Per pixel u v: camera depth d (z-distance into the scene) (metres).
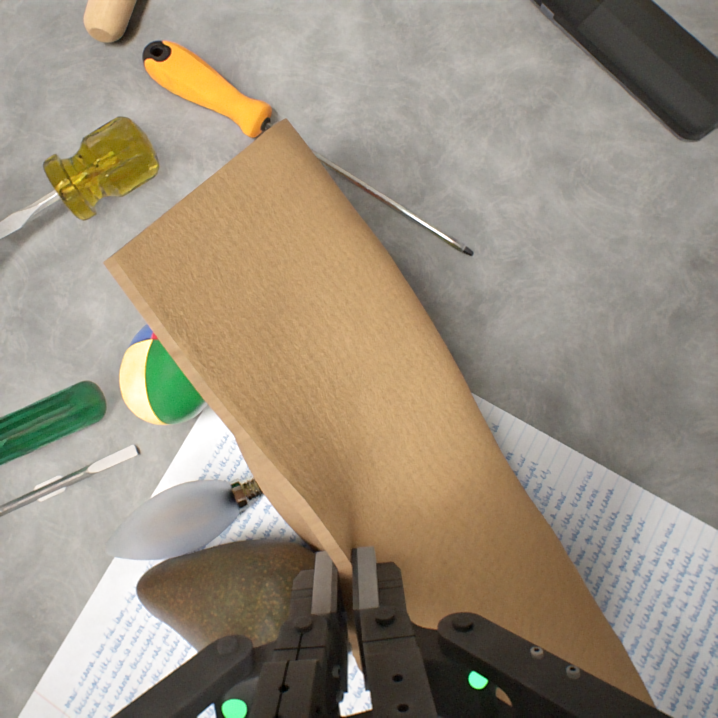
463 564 0.259
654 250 0.431
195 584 0.361
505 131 0.460
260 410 0.211
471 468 0.279
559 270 0.433
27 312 0.457
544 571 0.276
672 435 0.402
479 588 0.258
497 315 0.429
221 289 0.221
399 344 0.278
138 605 0.403
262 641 0.334
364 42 0.486
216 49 0.495
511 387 0.417
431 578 0.251
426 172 0.457
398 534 0.250
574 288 0.429
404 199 0.454
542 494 0.399
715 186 0.438
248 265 0.236
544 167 0.451
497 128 0.461
